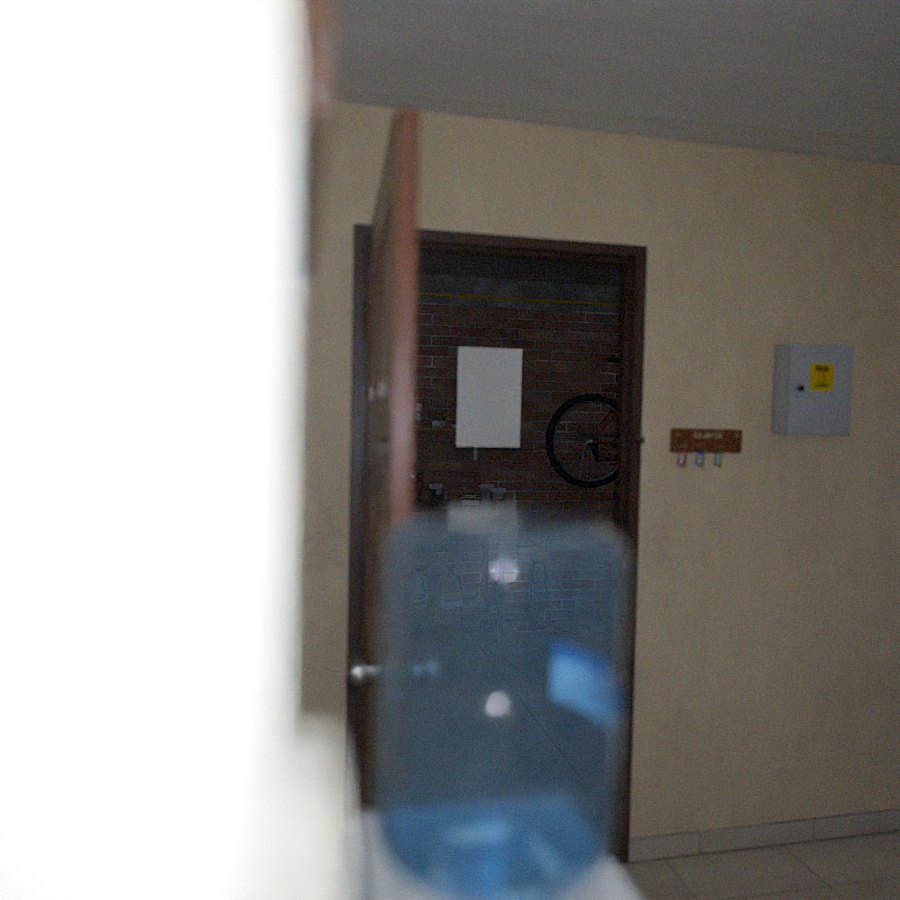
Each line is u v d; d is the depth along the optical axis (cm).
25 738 17.4
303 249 72.9
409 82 190.8
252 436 18.3
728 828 238.9
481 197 213.4
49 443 17.3
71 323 17.3
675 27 161.8
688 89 191.5
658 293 226.6
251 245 18.1
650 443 227.9
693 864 231.5
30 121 16.9
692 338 229.6
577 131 218.9
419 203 209.5
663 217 225.9
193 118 17.7
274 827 28.2
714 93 193.6
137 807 18.1
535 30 164.3
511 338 501.9
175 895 18.3
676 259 227.5
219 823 18.5
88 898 17.9
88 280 17.3
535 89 193.2
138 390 17.7
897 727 252.3
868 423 244.7
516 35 166.5
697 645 234.2
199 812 18.4
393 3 154.8
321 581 207.8
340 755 210.9
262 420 29.5
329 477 207.2
